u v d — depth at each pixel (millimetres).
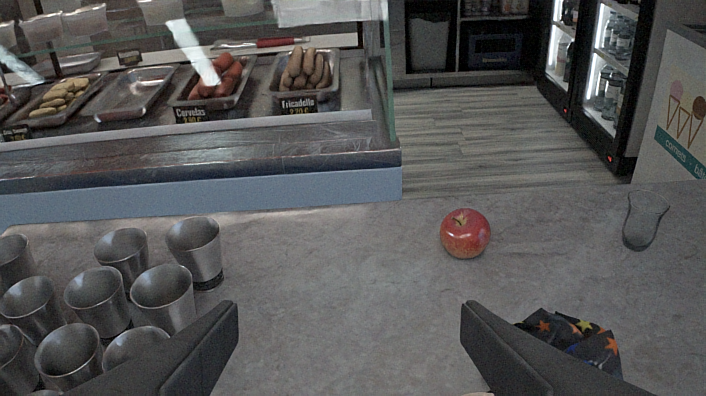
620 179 2360
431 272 707
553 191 855
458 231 689
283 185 942
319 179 935
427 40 3343
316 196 956
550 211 806
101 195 953
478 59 3415
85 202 962
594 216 783
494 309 635
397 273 711
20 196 953
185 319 589
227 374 579
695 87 1587
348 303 668
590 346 497
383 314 646
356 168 921
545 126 2908
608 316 602
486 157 2638
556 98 3028
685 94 1653
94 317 569
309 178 933
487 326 107
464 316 126
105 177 929
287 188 946
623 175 2385
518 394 84
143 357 83
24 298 606
